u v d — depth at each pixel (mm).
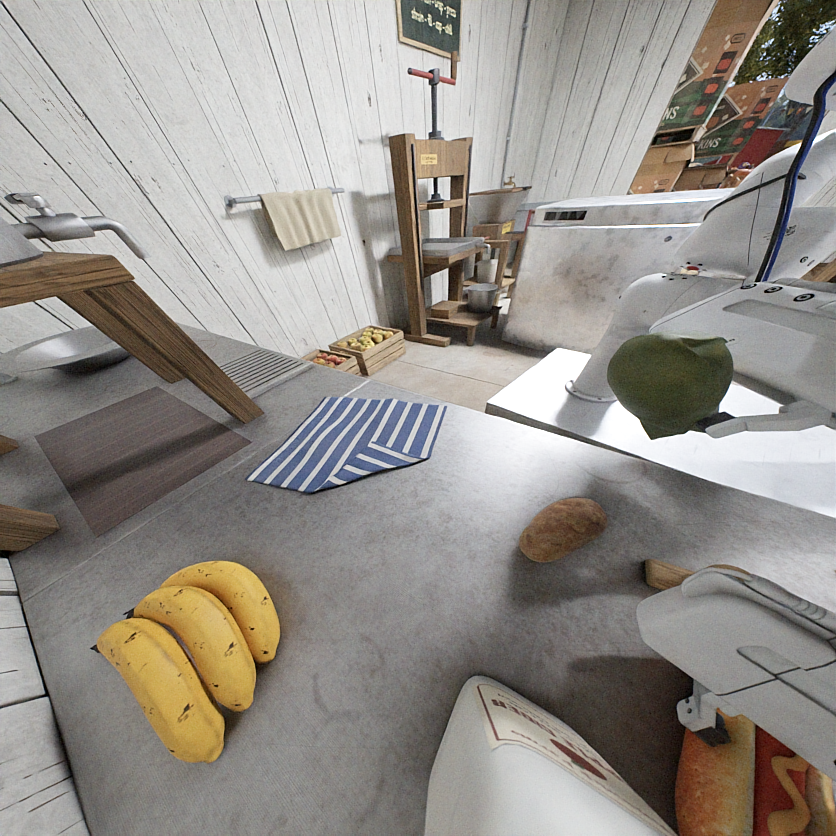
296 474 401
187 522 356
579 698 208
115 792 193
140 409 576
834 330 166
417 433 446
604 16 2011
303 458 424
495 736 126
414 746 197
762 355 180
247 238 1218
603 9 1993
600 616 244
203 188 1032
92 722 221
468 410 481
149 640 214
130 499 393
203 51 879
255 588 264
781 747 159
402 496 358
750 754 159
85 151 805
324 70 1135
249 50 953
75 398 640
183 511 370
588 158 2588
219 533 340
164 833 178
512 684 216
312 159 1262
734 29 2356
